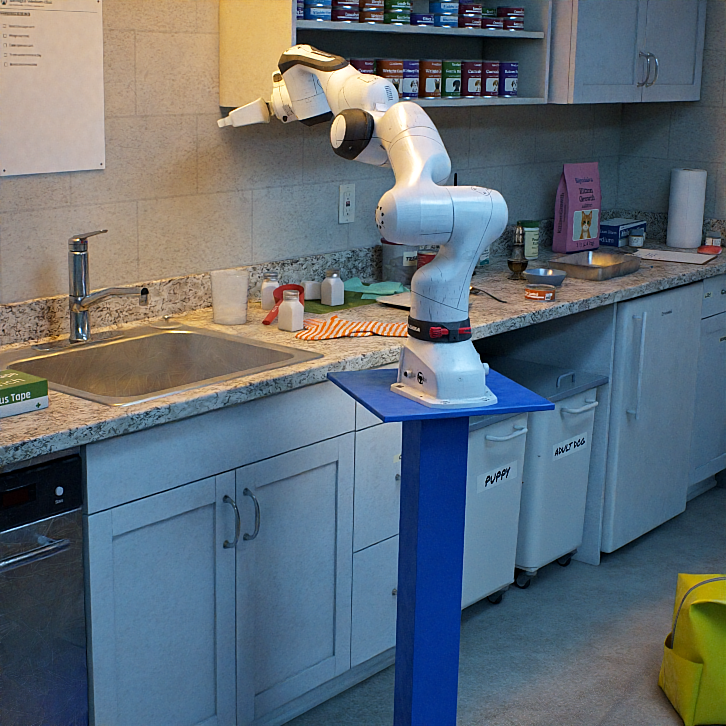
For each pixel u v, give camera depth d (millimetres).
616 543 4204
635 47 4379
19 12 2867
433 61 3750
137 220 3232
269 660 2965
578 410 3850
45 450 2317
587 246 4631
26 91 2916
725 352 4690
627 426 4130
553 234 4742
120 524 2533
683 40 4650
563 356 4144
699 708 3160
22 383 2440
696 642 3158
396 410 2373
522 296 3745
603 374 4063
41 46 2927
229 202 3470
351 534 3115
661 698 3326
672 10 4550
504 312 3506
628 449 4162
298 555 2985
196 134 3339
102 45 3059
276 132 3566
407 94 3687
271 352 3022
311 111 3004
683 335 4345
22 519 2345
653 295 4139
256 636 2916
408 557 2597
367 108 2716
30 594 2392
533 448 3842
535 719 3209
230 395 2664
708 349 4569
